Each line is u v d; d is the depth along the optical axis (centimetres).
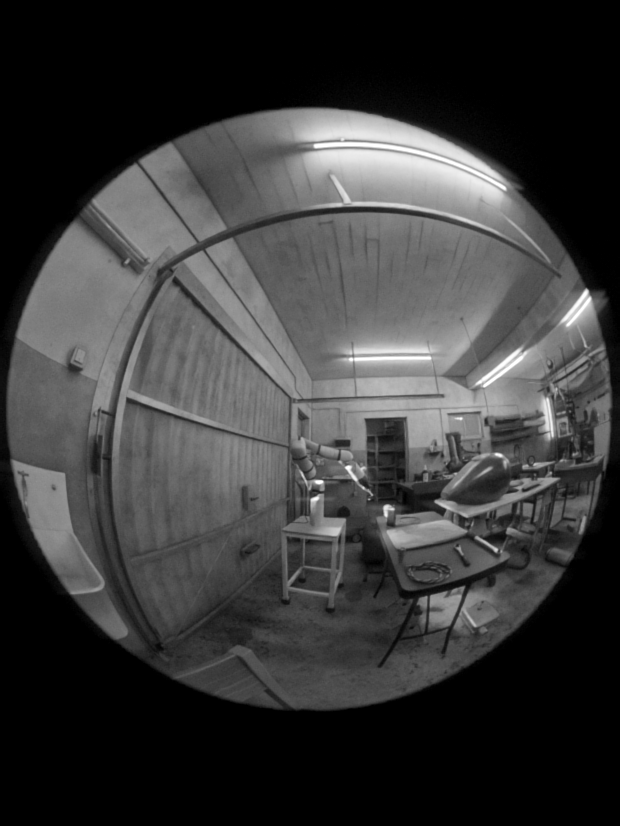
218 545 104.3
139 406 64.0
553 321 89.1
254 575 134.8
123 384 53.5
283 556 112.1
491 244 79.0
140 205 29.5
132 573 36.4
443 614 57.7
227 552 111.4
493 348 244.0
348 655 43.7
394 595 101.4
